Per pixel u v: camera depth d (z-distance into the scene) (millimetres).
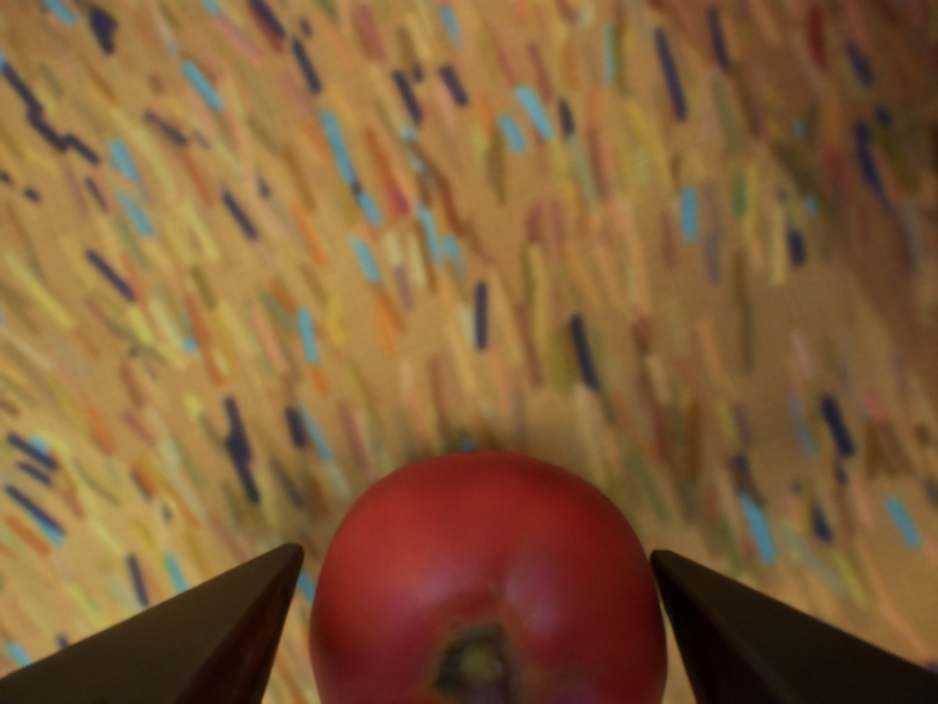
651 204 132
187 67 143
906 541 126
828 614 127
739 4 130
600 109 133
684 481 130
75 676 63
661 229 131
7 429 146
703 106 131
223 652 69
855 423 127
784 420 128
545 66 134
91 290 145
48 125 146
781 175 129
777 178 129
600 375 132
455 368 136
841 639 72
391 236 137
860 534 127
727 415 130
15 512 146
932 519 125
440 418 136
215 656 68
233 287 141
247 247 141
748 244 130
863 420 127
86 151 145
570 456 133
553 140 134
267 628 87
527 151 135
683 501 130
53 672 63
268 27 141
